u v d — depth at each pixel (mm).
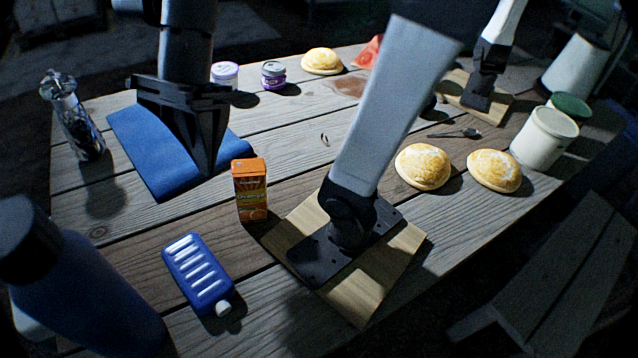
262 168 415
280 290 421
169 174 522
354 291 415
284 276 435
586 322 703
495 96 828
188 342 361
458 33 195
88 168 531
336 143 644
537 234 1440
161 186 502
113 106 660
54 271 188
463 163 641
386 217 494
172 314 382
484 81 770
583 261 885
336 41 2701
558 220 1517
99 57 2180
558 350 653
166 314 387
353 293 413
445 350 1043
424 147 592
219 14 2895
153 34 2498
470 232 519
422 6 183
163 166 546
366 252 458
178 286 409
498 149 688
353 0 2814
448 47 204
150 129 610
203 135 313
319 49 835
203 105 302
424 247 491
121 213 476
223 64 694
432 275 458
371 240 462
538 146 613
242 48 2443
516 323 700
